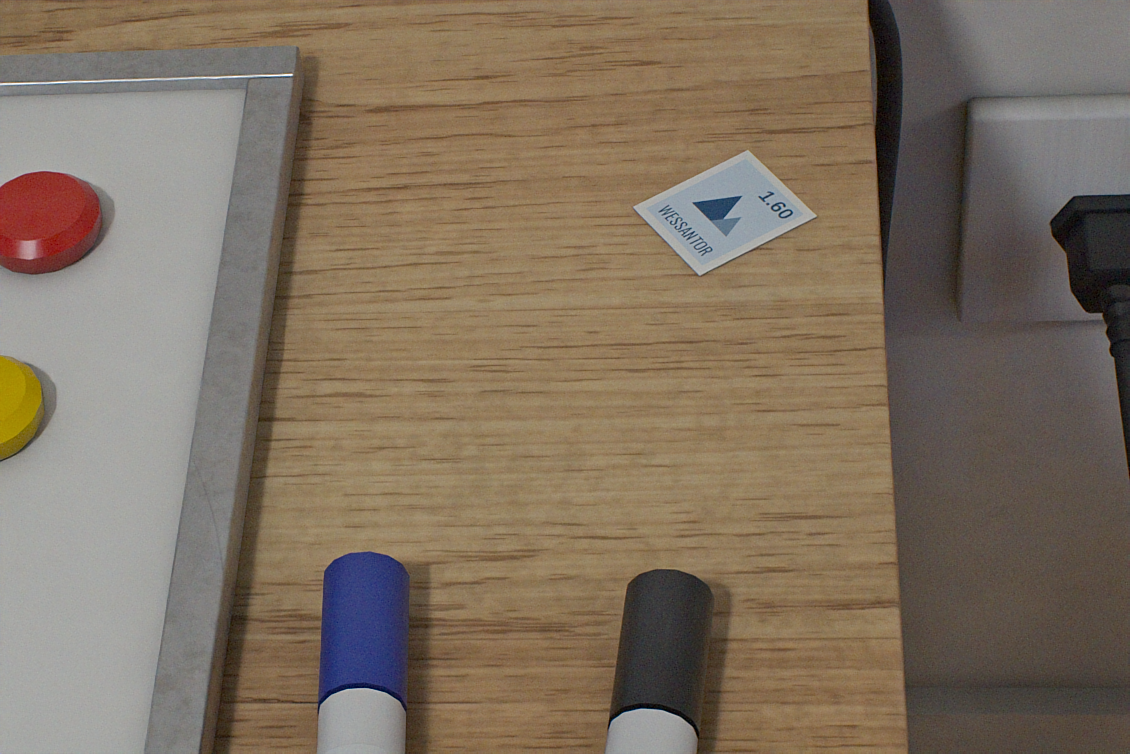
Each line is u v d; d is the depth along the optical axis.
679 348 0.669
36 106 0.739
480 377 0.670
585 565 0.630
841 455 0.642
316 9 0.764
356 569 0.614
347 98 0.739
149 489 0.649
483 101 0.732
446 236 0.702
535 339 0.676
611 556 0.631
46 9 0.777
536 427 0.658
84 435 0.662
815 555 0.624
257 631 0.629
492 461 0.653
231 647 0.627
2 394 0.660
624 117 0.722
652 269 0.686
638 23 0.745
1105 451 0.975
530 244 0.697
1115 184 0.876
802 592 0.618
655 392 0.660
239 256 0.689
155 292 0.690
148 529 0.641
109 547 0.639
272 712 0.614
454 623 0.624
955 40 0.853
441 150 0.722
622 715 0.583
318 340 0.684
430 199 0.711
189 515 0.637
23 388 0.661
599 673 0.610
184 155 0.720
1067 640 1.049
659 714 0.580
